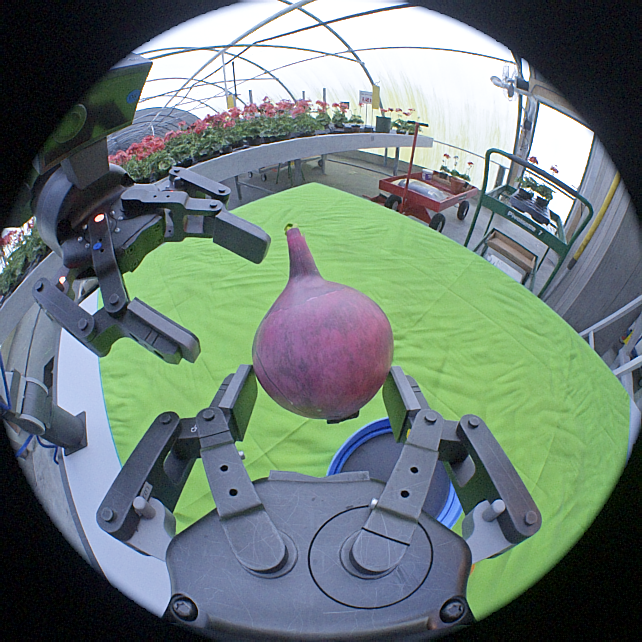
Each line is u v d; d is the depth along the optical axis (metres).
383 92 2.369
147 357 0.368
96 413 0.285
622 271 0.369
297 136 1.794
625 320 0.412
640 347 0.734
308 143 1.265
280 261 0.528
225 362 0.365
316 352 0.089
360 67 1.996
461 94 1.592
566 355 0.342
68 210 0.066
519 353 0.358
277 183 2.976
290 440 0.290
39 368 1.064
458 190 1.886
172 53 0.708
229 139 1.054
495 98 1.293
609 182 0.361
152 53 1.142
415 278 0.487
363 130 2.057
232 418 0.092
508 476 0.051
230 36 1.380
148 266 0.560
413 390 0.107
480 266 0.526
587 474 0.171
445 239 0.602
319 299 0.099
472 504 0.057
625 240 0.305
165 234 0.128
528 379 0.321
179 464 0.076
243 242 0.133
